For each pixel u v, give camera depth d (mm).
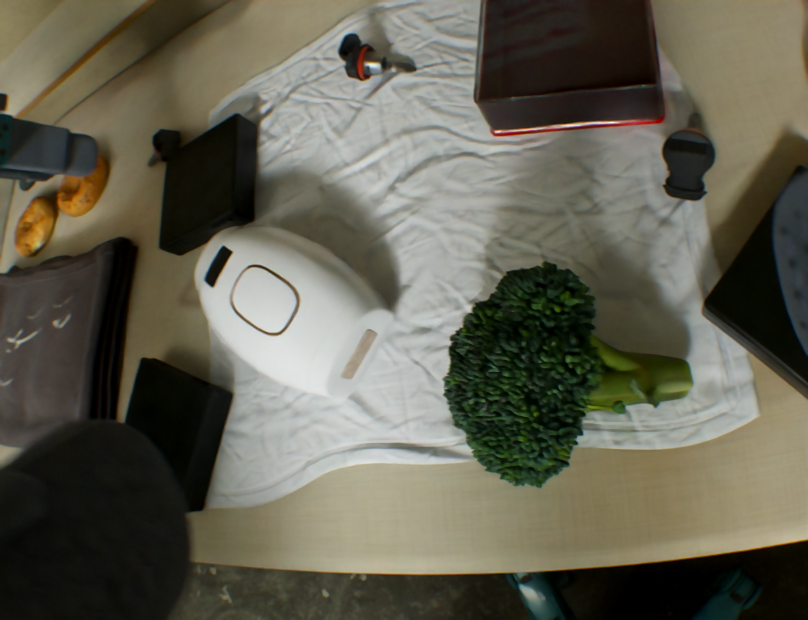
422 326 371
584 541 295
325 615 1312
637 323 308
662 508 279
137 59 672
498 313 253
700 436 278
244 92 512
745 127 297
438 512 338
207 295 384
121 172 592
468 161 382
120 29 465
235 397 432
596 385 228
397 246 393
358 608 1277
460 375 260
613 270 320
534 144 361
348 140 435
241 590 1444
